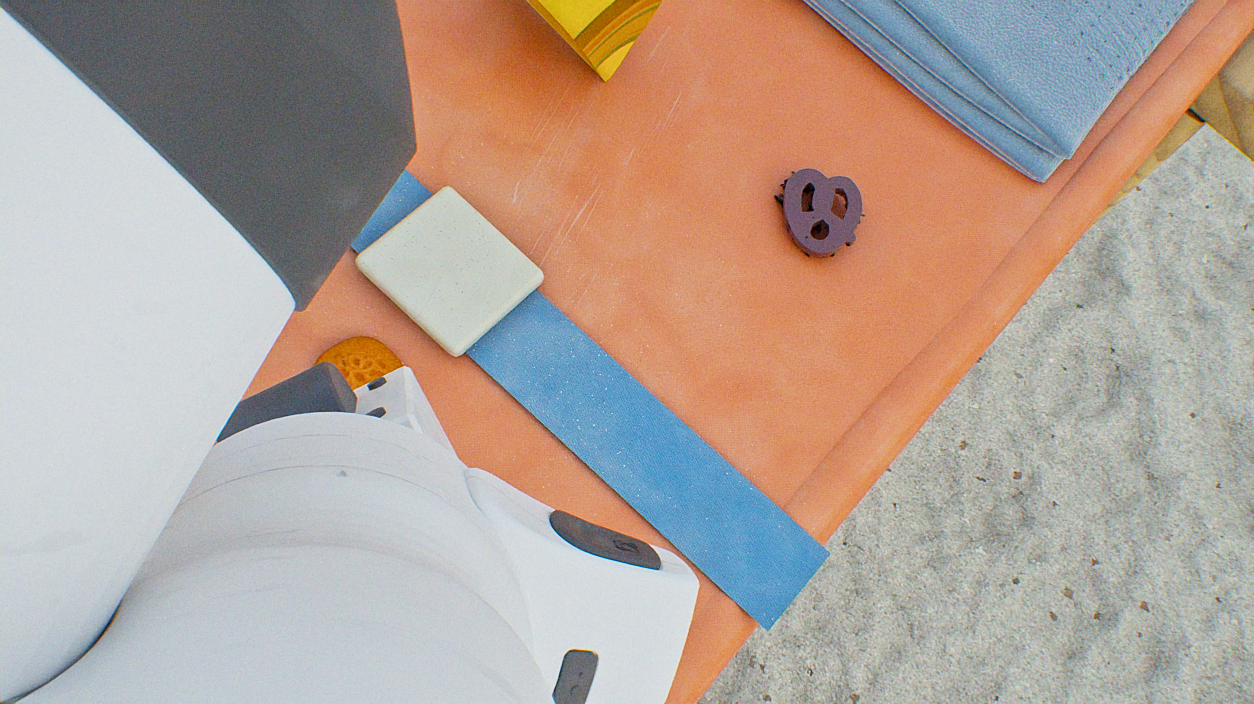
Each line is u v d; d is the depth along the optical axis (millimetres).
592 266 551
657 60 605
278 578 154
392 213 537
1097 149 635
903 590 1082
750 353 548
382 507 200
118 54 103
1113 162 632
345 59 120
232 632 139
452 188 538
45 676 139
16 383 112
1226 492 1196
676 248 563
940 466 1139
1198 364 1250
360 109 126
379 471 213
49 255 108
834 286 571
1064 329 1231
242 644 135
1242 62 731
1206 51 678
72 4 99
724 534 505
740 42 622
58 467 120
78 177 107
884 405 547
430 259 521
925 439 1147
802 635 1045
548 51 593
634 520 503
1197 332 1266
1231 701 1109
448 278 519
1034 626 1096
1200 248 1311
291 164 122
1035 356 1211
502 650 163
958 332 570
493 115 571
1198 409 1228
